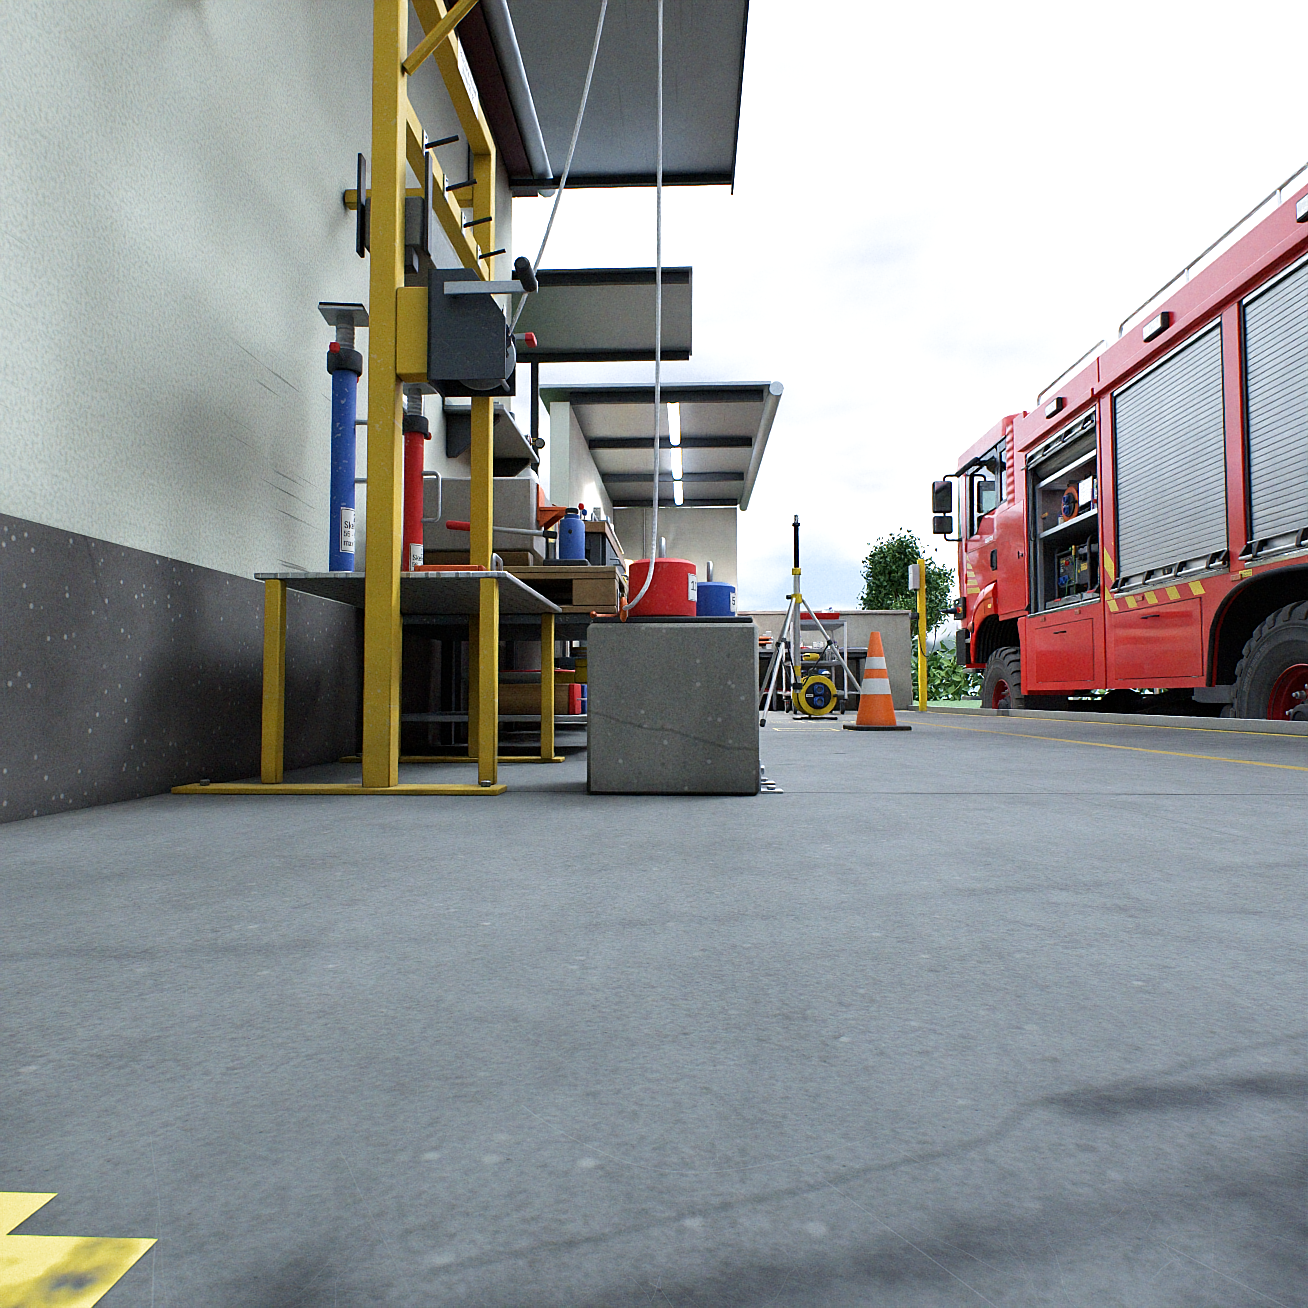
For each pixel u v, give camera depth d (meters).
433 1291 0.273
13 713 1.295
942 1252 0.292
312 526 2.327
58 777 1.387
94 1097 0.405
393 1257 0.290
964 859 0.994
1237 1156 0.353
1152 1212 0.315
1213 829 1.216
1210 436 5.124
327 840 1.125
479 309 1.661
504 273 4.747
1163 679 5.604
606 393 7.298
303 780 1.923
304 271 2.282
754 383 7.128
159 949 0.641
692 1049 0.460
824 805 1.483
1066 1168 0.344
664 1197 0.324
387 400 1.686
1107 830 1.207
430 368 1.660
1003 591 8.470
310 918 0.731
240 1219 0.311
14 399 1.301
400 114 1.724
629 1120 0.383
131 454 1.574
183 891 0.832
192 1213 0.314
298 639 2.237
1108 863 0.970
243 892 0.827
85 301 1.455
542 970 0.592
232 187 1.923
